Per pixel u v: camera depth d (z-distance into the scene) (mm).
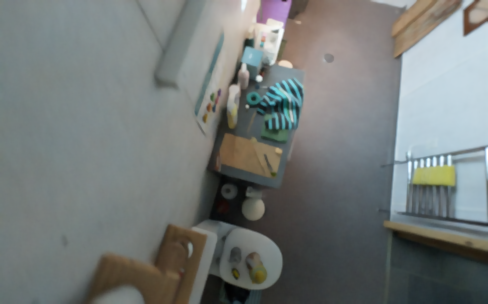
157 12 287
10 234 171
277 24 1226
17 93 150
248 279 1169
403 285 1564
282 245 1629
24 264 191
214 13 517
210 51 567
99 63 214
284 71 1112
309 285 1559
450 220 1111
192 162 694
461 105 1301
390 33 2166
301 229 1661
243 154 989
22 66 149
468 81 1298
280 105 1041
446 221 1138
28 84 155
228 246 1212
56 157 194
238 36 894
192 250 585
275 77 1102
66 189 215
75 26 179
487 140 1106
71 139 205
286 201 1716
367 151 1833
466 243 1065
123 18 230
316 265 1594
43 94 168
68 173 212
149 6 267
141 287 299
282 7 1262
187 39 336
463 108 1283
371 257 1612
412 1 2116
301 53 2096
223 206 1584
